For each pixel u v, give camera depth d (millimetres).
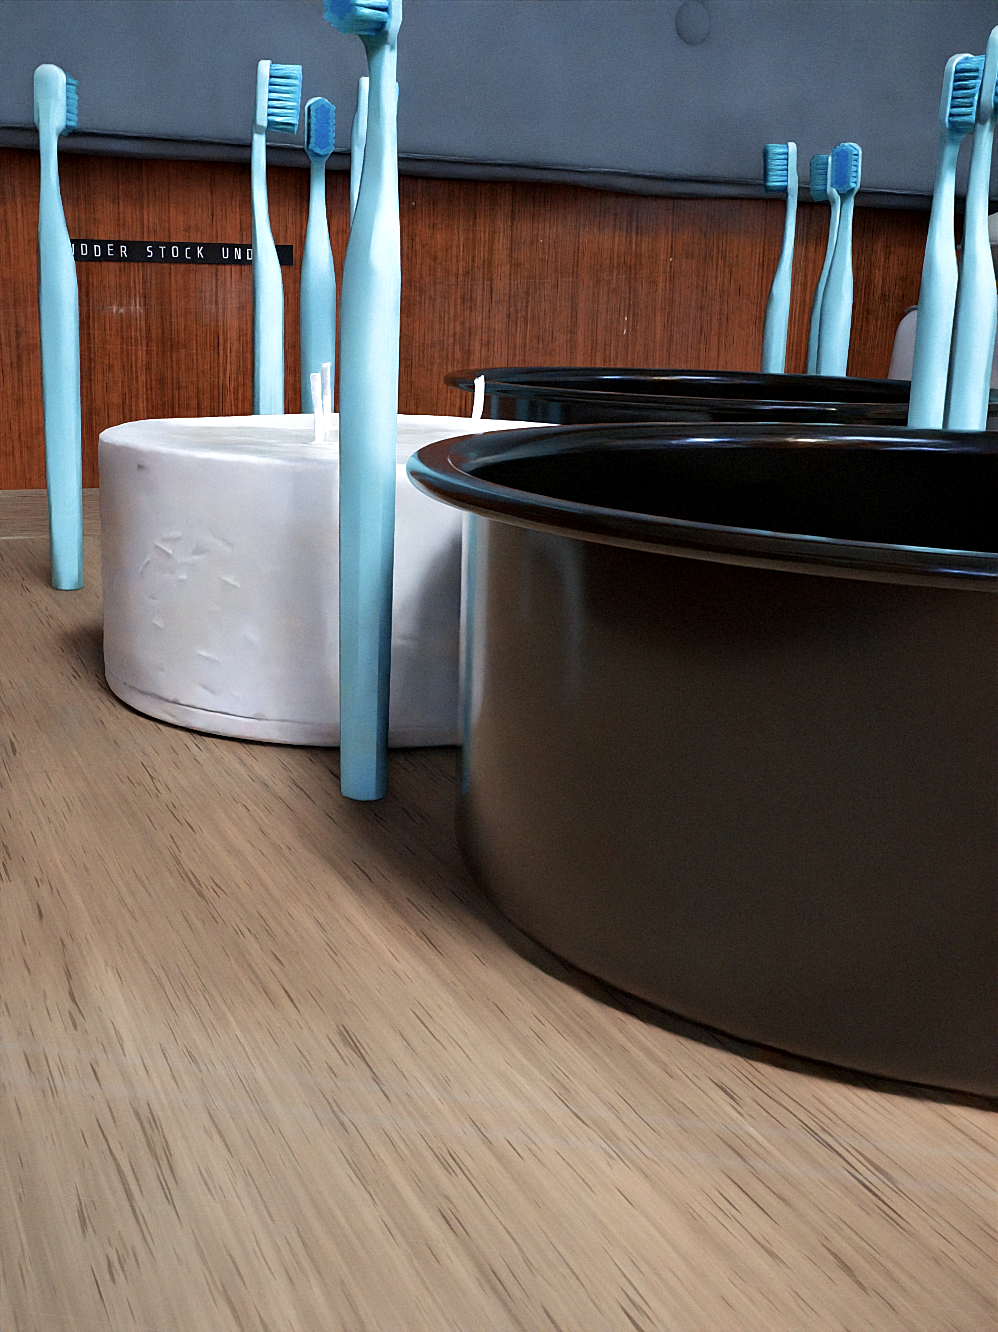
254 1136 202
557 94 849
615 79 858
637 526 209
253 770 355
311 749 373
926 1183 197
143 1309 167
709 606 216
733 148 904
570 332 928
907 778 205
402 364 889
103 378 823
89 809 325
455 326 897
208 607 370
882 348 1023
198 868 294
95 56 748
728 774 218
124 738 376
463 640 281
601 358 941
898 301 1020
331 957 257
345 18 294
